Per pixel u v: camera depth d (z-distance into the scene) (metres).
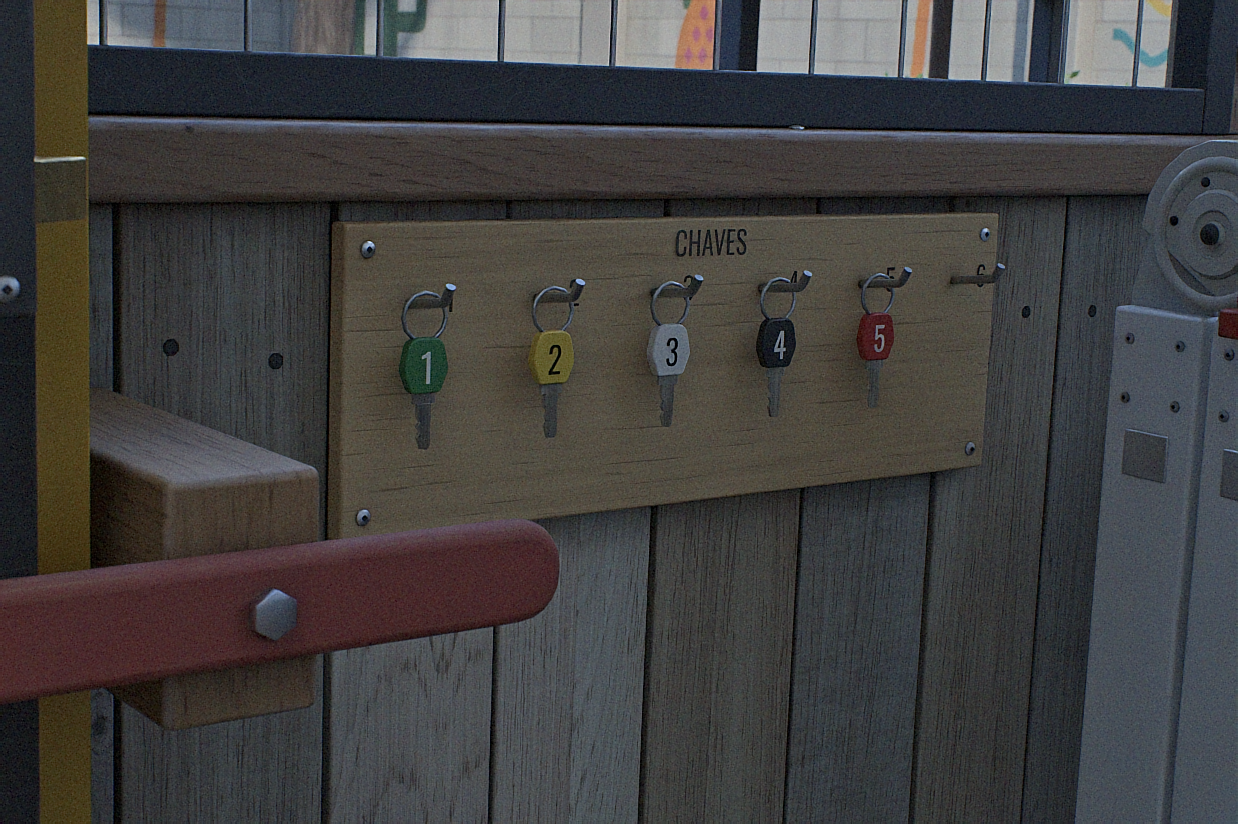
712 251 1.051
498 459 0.991
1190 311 1.102
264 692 0.724
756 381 1.083
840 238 1.103
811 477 1.119
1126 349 1.124
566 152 0.982
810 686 1.166
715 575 1.108
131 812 0.920
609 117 1.053
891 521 1.185
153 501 0.698
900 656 1.207
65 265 0.699
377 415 0.946
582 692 1.066
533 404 0.999
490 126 0.959
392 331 0.944
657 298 1.034
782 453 1.103
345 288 0.926
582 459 1.022
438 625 0.742
